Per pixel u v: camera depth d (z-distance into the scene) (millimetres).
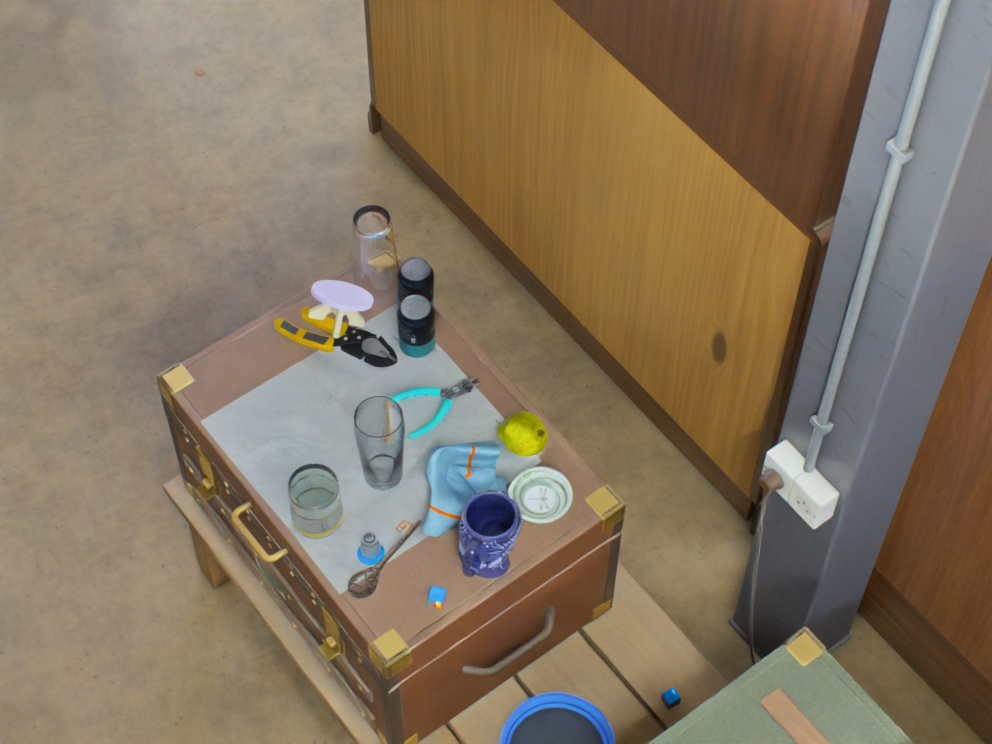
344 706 2969
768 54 2588
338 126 4010
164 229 3855
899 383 2520
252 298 3758
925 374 2564
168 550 3440
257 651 3328
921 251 2257
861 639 3341
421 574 2711
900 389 2541
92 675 3302
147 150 3973
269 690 3286
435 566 2718
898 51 2091
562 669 3004
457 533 2748
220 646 3333
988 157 2150
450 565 2719
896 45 2088
